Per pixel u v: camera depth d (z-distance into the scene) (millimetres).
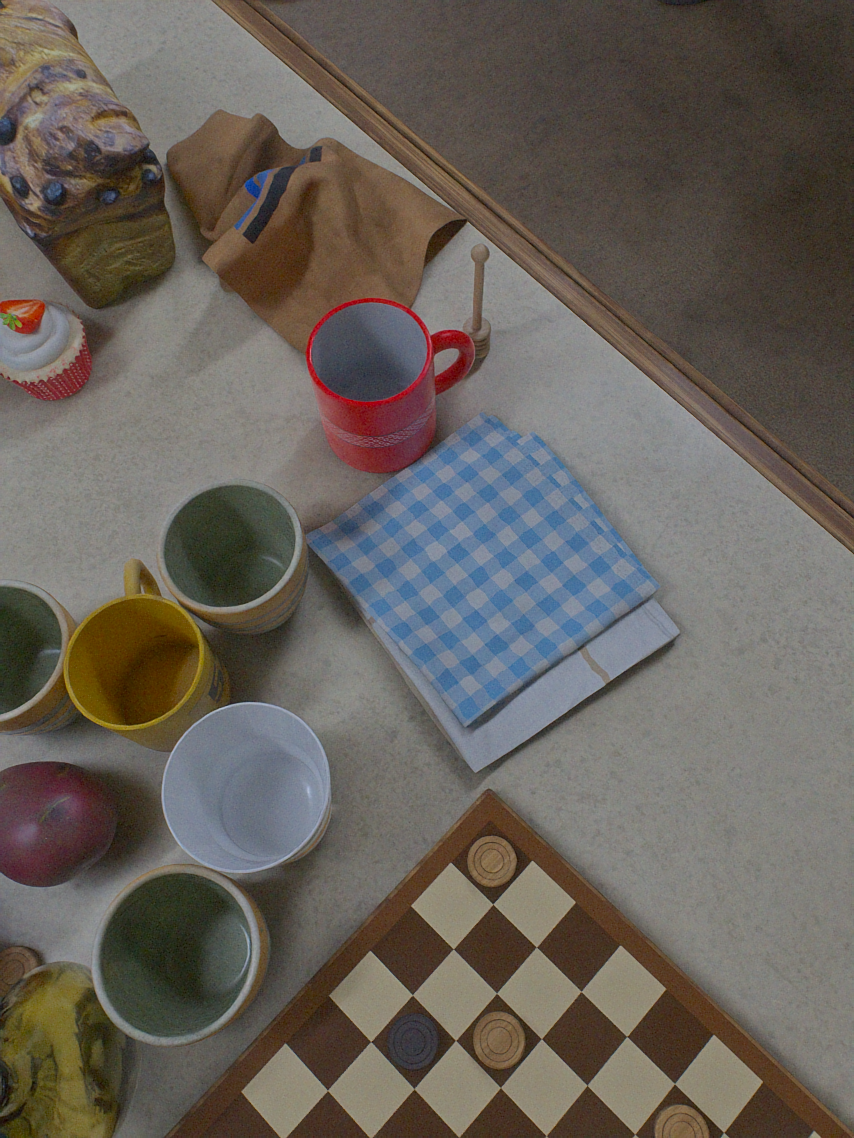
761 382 1568
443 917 575
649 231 1677
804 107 1764
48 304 687
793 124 1751
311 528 681
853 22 1832
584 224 1686
